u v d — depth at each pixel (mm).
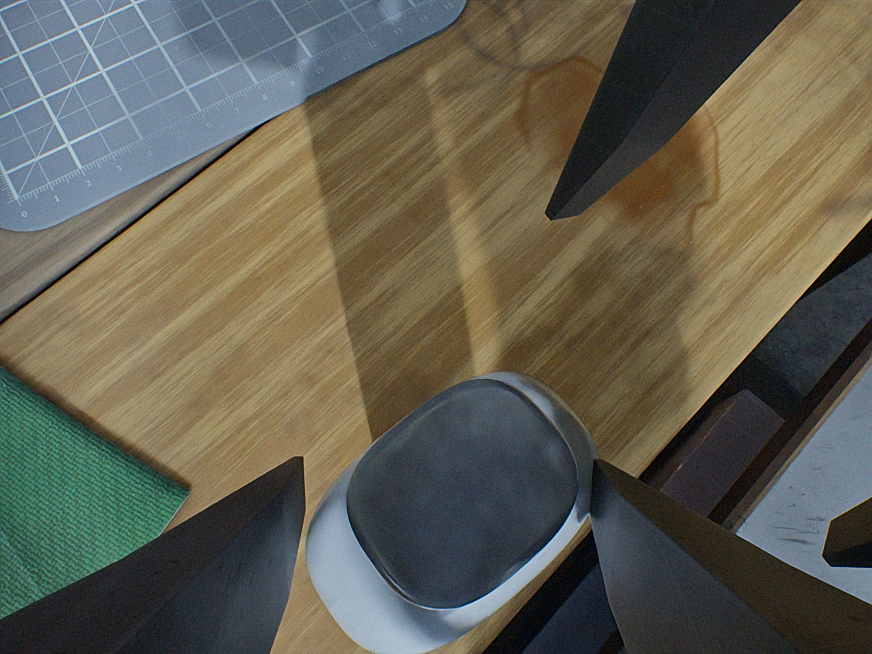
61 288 244
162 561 72
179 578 68
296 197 258
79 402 231
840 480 244
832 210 257
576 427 113
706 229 254
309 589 211
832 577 233
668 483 721
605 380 235
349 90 274
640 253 251
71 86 271
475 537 80
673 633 80
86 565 210
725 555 75
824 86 276
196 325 240
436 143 266
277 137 266
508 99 273
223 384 233
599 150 86
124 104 268
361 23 283
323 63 276
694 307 244
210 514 84
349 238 252
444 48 281
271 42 279
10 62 274
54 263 248
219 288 245
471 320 242
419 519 81
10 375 230
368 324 241
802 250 252
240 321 241
